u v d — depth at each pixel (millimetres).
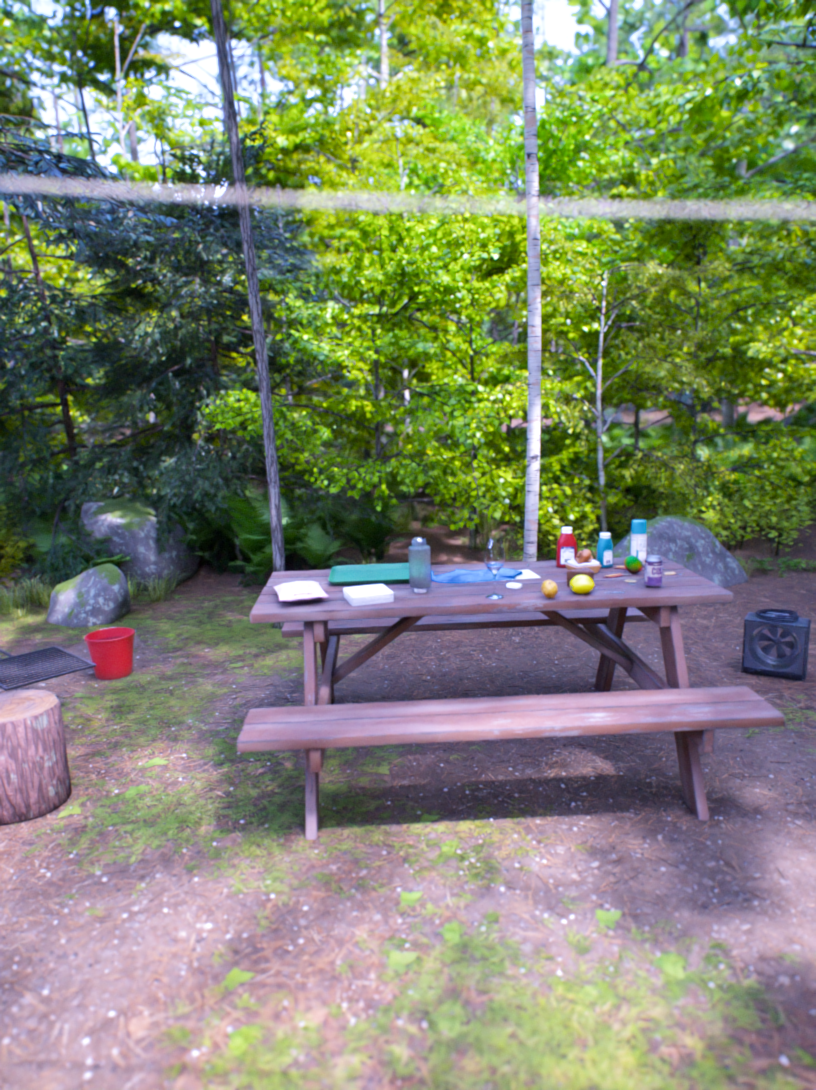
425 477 6034
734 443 14154
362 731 2582
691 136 15107
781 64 6636
